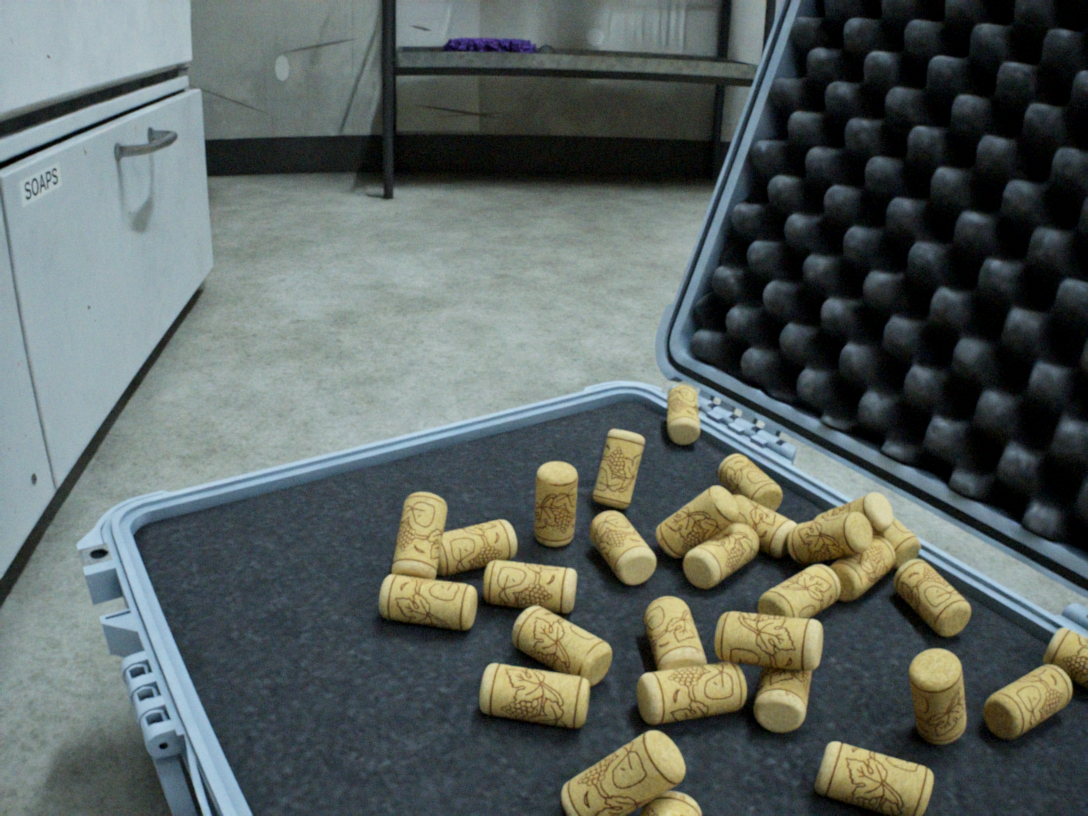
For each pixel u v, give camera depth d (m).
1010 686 0.350
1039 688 0.345
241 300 1.325
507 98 2.283
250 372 1.074
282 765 0.332
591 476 0.557
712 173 2.389
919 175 0.544
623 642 0.412
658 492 0.541
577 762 0.342
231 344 1.157
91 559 0.439
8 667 0.572
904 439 0.523
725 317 0.664
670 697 0.351
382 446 0.567
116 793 0.482
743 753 0.346
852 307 0.556
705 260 0.655
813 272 0.572
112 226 0.885
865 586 0.432
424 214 1.867
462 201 1.995
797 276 0.616
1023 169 0.484
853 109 0.574
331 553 0.470
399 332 1.213
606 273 1.502
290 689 0.373
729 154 0.649
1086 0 0.450
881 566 0.443
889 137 0.560
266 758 0.335
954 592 0.411
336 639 0.406
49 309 0.722
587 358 1.147
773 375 0.606
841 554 0.438
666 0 2.217
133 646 0.395
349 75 2.209
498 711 0.354
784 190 0.601
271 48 2.153
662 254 1.630
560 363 1.129
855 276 0.577
